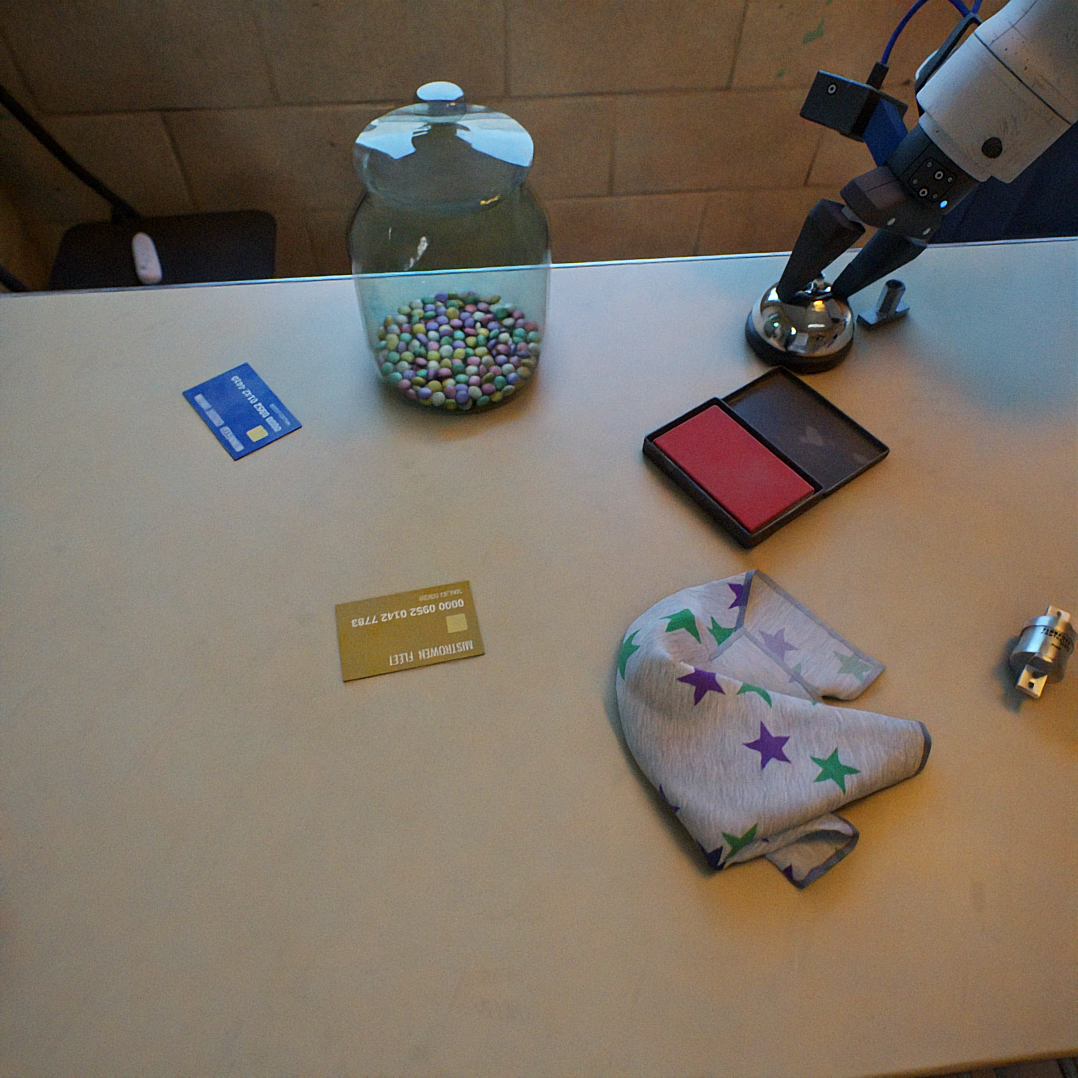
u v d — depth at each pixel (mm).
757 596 534
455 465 595
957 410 636
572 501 578
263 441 603
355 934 416
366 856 438
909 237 649
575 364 658
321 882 430
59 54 1363
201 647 507
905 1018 399
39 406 621
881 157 600
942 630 524
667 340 676
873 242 658
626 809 455
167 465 590
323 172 1576
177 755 468
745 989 405
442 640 512
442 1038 391
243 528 560
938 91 541
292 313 687
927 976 410
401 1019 395
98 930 415
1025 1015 401
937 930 422
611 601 532
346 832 445
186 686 492
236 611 523
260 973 406
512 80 1475
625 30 1428
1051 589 543
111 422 613
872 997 404
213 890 427
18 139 1465
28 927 416
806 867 431
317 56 1408
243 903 424
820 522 571
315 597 529
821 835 443
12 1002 397
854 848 445
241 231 1515
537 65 1459
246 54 1393
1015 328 692
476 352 640
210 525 561
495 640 514
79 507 567
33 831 443
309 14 1355
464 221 1693
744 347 673
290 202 1618
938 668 508
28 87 1401
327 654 506
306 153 1542
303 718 482
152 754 468
